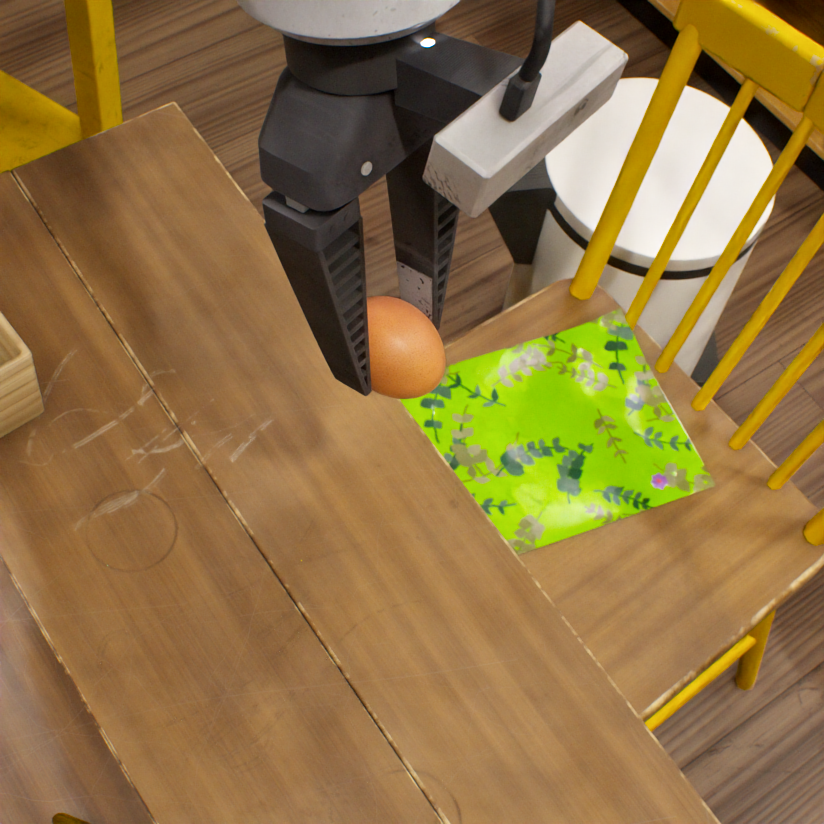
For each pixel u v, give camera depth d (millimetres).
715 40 1149
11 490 884
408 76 524
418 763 818
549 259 1562
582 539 1245
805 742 1637
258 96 2088
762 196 1189
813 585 1749
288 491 904
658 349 1362
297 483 908
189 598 858
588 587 1221
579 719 842
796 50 1098
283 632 853
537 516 1251
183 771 801
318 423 933
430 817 802
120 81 2077
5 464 893
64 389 927
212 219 1014
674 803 820
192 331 961
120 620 846
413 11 491
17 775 789
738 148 1535
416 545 893
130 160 1035
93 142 1041
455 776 816
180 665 835
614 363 1346
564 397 1321
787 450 1851
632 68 2200
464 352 1338
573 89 506
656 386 1338
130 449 908
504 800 811
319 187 544
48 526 874
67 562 862
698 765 1609
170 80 2088
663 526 1260
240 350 957
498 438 1290
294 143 544
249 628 852
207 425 924
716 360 1840
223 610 856
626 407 1322
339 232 571
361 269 600
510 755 826
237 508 894
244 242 1006
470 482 1263
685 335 1312
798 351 1940
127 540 874
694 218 1476
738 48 1137
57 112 1745
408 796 807
